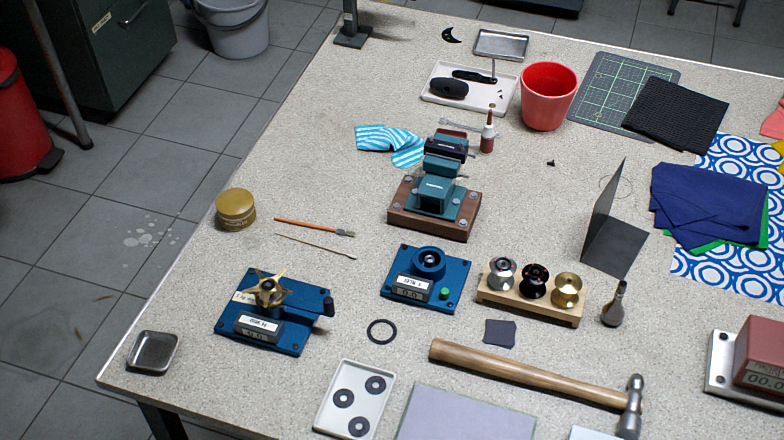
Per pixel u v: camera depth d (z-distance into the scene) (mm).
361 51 1663
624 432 1063
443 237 1321
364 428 1086
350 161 1443
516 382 1139
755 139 1480
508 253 1298
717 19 3122
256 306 1213
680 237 1311
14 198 2482
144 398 1133
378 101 1555
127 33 2584
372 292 1246
